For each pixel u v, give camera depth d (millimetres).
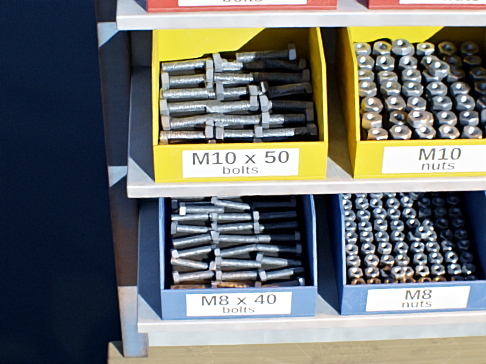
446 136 1098
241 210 1305
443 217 1301
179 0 976
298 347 1512
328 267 1279
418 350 1509
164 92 1165
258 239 1268
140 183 1102
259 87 1170
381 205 1312
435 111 1140
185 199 1317
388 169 1103
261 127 1120
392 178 1110
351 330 1506
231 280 1229
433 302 1221
